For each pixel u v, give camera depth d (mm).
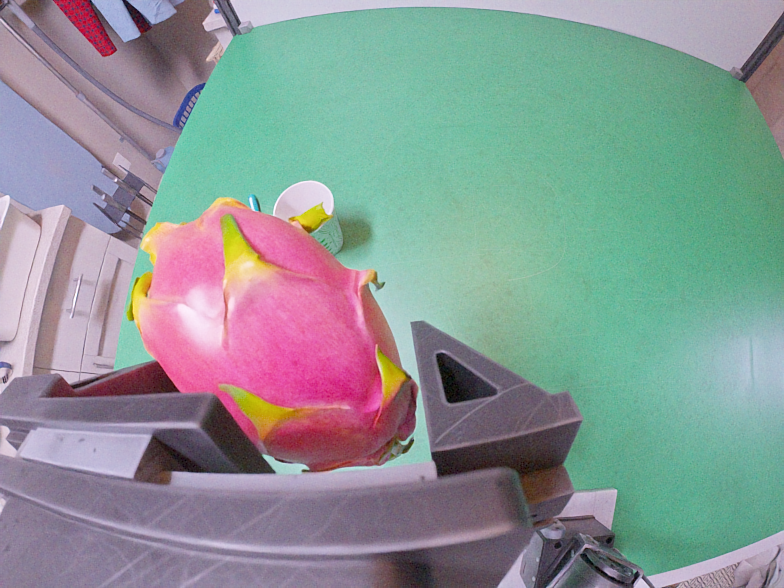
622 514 350
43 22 632
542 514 67
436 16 624
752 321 380
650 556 321
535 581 282
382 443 101
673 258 429
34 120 740
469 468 64
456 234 479
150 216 566
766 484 302
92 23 678
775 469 305
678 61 535
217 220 88
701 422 361
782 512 275
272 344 75
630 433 379
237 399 74
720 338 386
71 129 988
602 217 460
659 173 467
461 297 456
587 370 410
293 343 77
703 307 403
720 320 393
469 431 61
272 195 534
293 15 675
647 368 397
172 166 592
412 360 443
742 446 334
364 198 511
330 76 597
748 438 335
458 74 562
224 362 73
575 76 538
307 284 83
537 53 563
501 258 463
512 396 66
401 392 99
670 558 312
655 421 376
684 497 336
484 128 522
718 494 323
